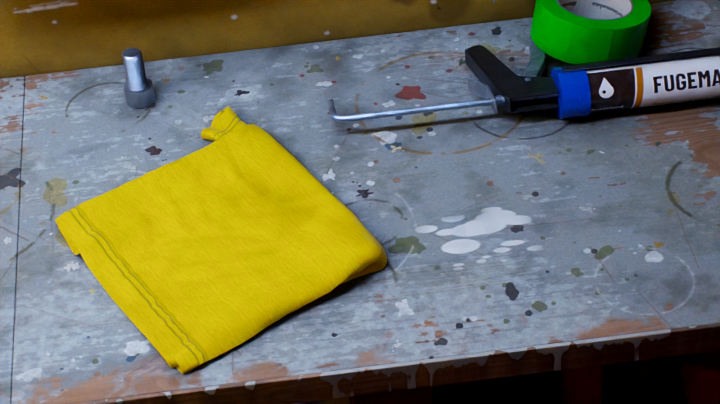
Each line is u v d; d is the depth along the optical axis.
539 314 1.450
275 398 1.425
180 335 1.446
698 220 1.528
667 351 1.443
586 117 1.650
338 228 1.510
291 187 1.583
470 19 1.778
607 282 1.475
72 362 1.439
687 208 1.541
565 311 1.451
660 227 1.524
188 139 1.660
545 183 1.579
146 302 1.485
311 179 1.588
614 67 1.623
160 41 1.749
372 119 1.667
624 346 1.432
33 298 1.502
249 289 1.480
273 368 1.420
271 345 1.440
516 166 1.600
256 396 1.420
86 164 1.640
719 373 1.964
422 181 1.591
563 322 1.441
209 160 1.613
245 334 1.439
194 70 1.746
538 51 1.702
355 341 1.438
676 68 1.619
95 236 1.542
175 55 1.765
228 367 1.424
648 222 1.530
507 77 1.655
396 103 1.684
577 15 1.673
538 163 1.601
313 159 1.625
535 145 1.622
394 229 1.543
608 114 1.651
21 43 1.730
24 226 1.576
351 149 1.634
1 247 1.556
